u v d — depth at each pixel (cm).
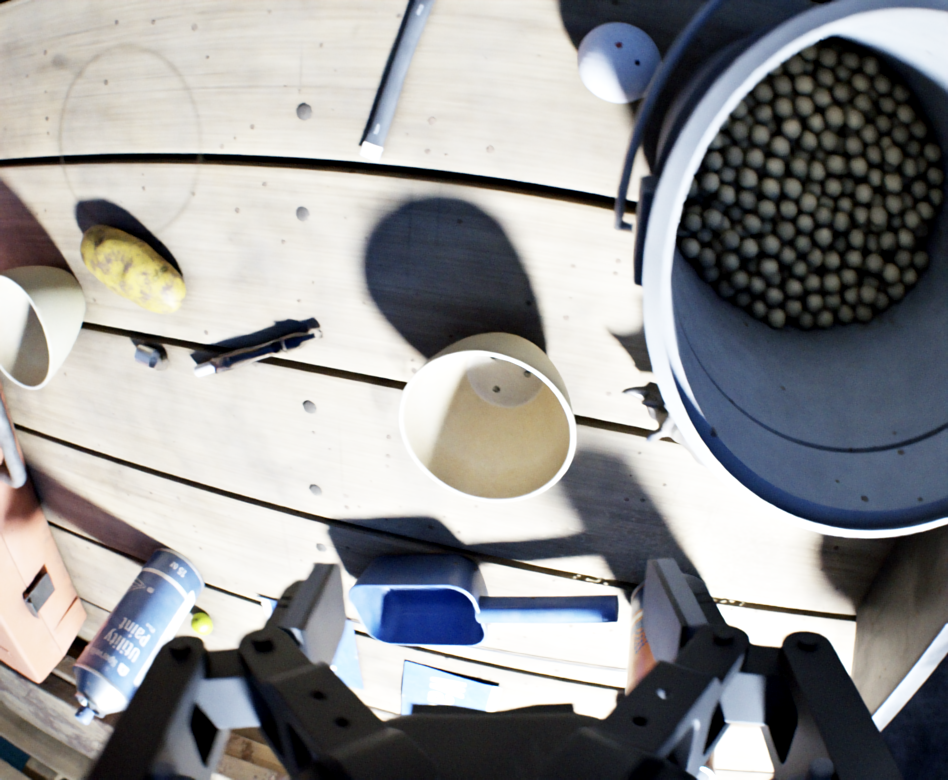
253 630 13.3
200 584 61.9
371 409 46.0
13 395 55.1
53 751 87.6
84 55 34.7
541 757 9.7
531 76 32.0
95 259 39.8
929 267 28.6
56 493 61.9
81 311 44.9
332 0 31.2
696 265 34.9
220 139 37.0
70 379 51.6
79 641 82.6
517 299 39.3
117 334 47.7
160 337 47.7
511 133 34.0
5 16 33.2
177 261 42.5
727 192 30.2
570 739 9.0
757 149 28.9
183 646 12.2
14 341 44.4
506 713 11.1
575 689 59.2
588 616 45.7
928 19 12.4
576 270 37.5
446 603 54.9
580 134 33.2
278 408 47.8
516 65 31.8
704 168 30.5
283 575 58.6
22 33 34.0
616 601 45.8
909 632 34.1
